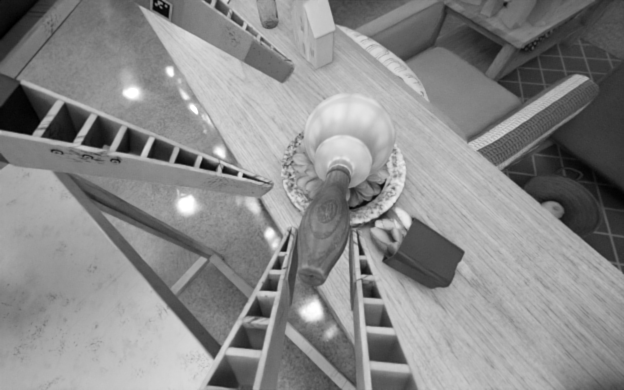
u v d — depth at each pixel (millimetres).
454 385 267
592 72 1593
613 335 274
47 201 406
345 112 199
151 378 293
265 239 1305
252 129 431
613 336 274
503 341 280
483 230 332
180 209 1415
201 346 303
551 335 279
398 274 317
